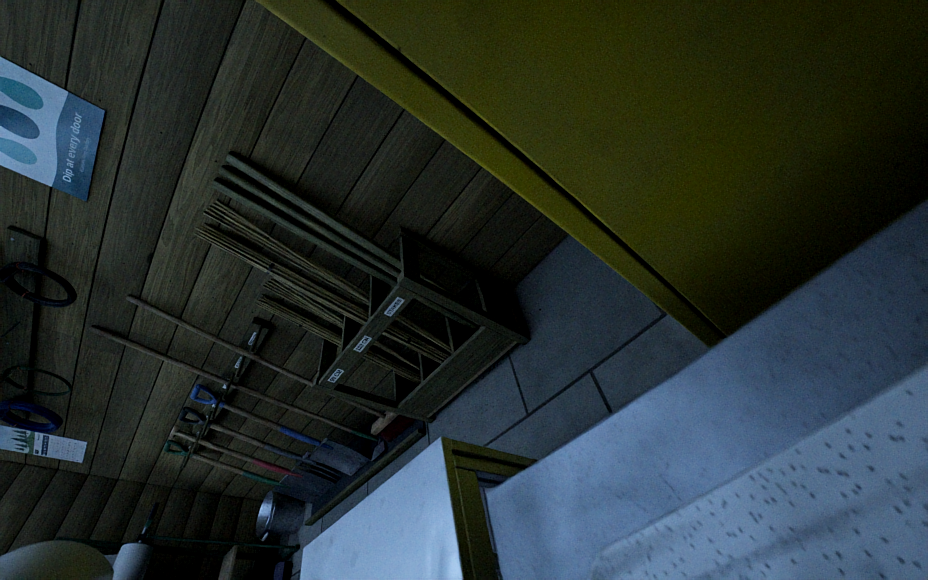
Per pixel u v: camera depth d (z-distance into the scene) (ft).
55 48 3.034
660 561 0.450
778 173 0.763
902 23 0.589
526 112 0.612
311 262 4.565
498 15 0.515
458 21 0.513
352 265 5.072
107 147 3.624
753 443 0.470
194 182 4.010
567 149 0.666
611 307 4.189
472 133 0.633
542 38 0.542
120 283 4.681
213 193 4.126
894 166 0.795
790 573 0.355
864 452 0.348
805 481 0.375
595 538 0.581
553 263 5.266
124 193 3.954
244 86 3.492
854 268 0.455
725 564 0.399
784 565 0.361
